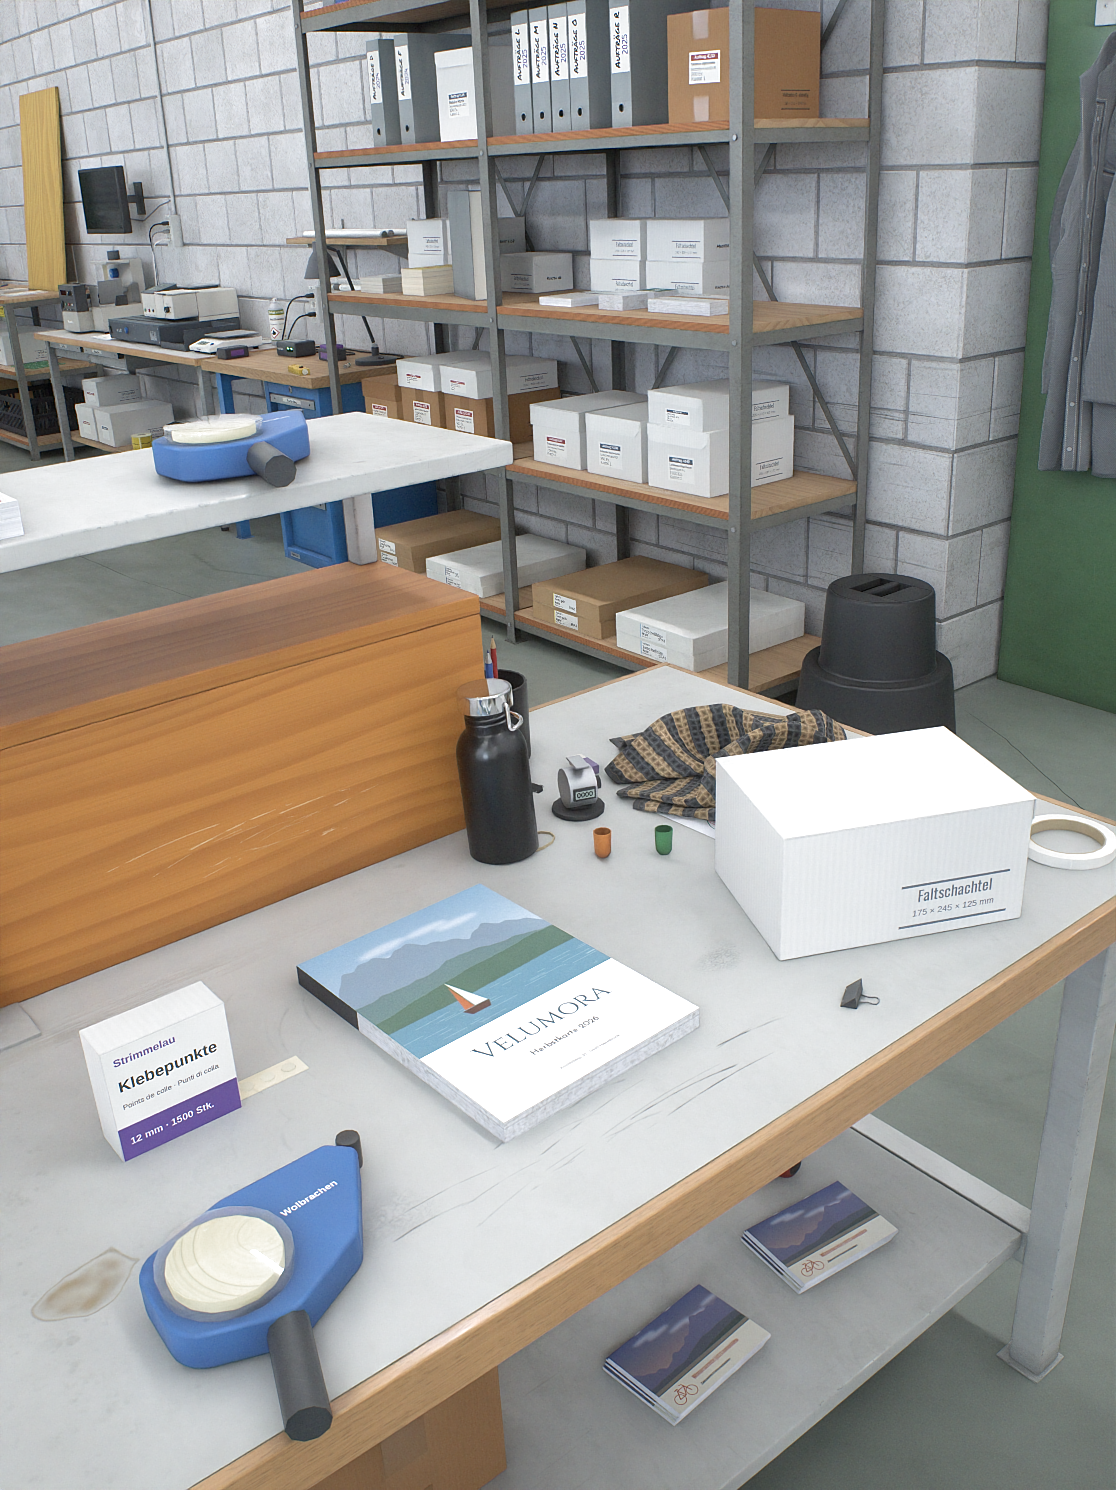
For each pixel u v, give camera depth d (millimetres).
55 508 1113
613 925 1272
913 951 1206
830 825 1168
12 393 8129
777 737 1481
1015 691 3717
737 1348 1427
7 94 7768
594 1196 937
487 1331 841
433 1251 895
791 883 1170
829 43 3325
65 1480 738
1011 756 3324
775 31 3098
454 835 1457
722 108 3115
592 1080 1041
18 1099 1062
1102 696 3554
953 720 3380
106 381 6874
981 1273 1538
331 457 1254
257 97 5556
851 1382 1404
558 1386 1413
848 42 3282
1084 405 3233
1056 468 3376
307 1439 753
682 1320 1467
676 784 1534
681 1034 1102
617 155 3976
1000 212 3245
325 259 4557
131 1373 808
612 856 1398
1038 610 3634
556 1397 1400
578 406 3917
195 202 6267
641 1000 1121
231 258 6136
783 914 1181
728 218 3631
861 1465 1533
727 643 3720
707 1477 1302
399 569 1489
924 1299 1497
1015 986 1171
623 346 4200
